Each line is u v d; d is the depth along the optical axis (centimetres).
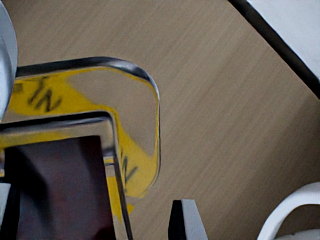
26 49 32.8
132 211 35.4
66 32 33.8
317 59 39.5
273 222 30.6
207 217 37.4
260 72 39.2
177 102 36.6
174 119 36.6
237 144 38.4
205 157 37.4
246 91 38.7
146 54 35.8
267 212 39.3
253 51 38.9
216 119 37.8
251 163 38.8
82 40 34.2
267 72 39.4
